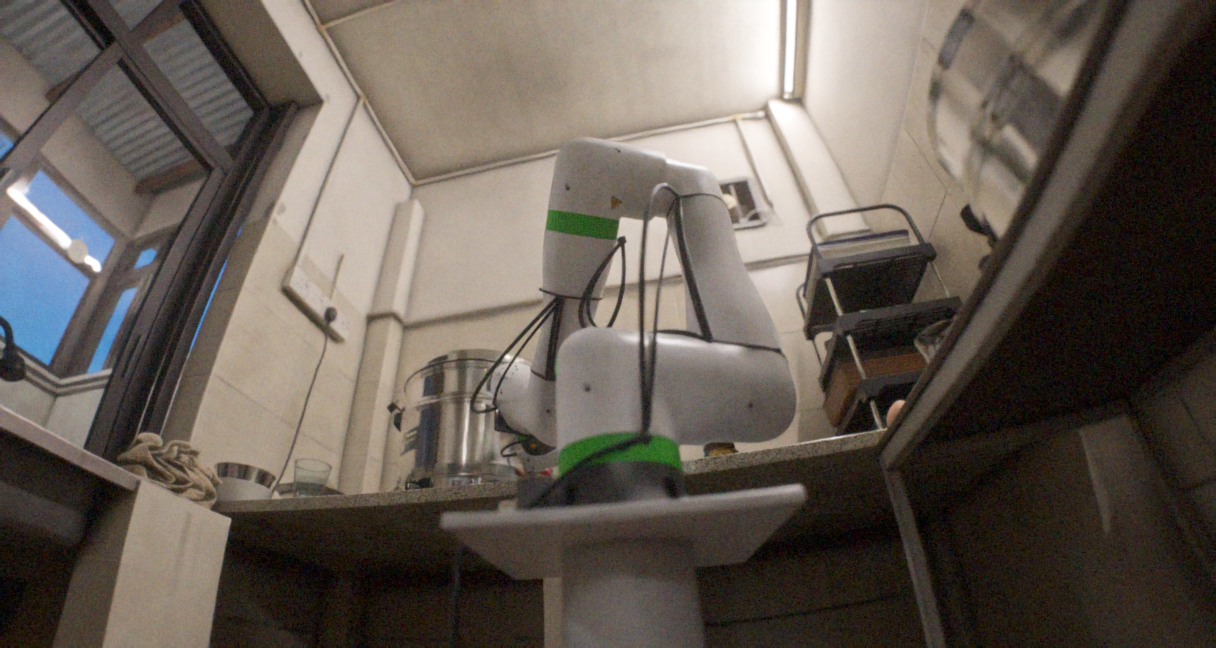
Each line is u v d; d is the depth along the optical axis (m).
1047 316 0.478
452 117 2.471
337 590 1.556
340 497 0.988
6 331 0.833
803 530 1.344
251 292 1.514
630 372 0.579
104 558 0.716
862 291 1.547
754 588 1.416
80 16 1.157
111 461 1.155
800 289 1.789
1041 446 0.871
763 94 2.432
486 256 2.375
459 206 2.614
